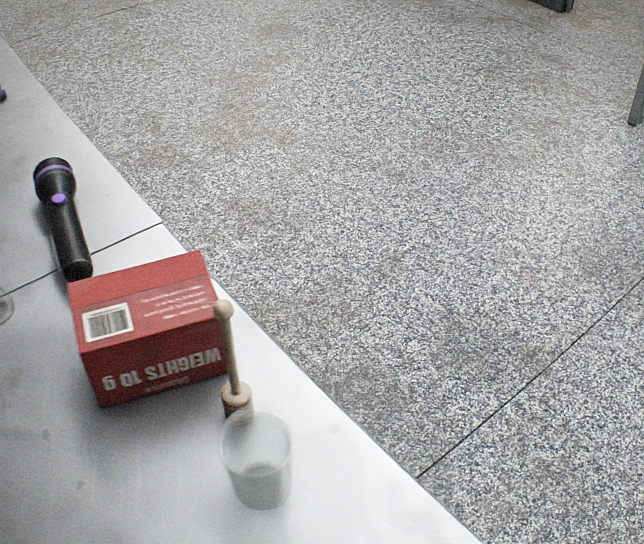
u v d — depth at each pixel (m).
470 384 1.562
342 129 2.460
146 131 2.397
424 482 1.348
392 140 2.415
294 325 1.687
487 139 2.457
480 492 1.332
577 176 2.294
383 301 1.770
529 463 1.390
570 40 3.309
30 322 0.477
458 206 2.119
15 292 0.501
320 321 1.702
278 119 2.498
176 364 0.426
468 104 2.667
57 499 0.365
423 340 1.667
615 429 1.462
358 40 3.127
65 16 3.330
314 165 2.263
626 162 2.391
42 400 0.422
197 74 2.779
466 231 2.020
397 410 1.495
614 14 3.715
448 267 1.888
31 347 0.458
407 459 1.392
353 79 2.792
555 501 1.314
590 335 1.699
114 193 0.612
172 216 2.010
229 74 2.787
